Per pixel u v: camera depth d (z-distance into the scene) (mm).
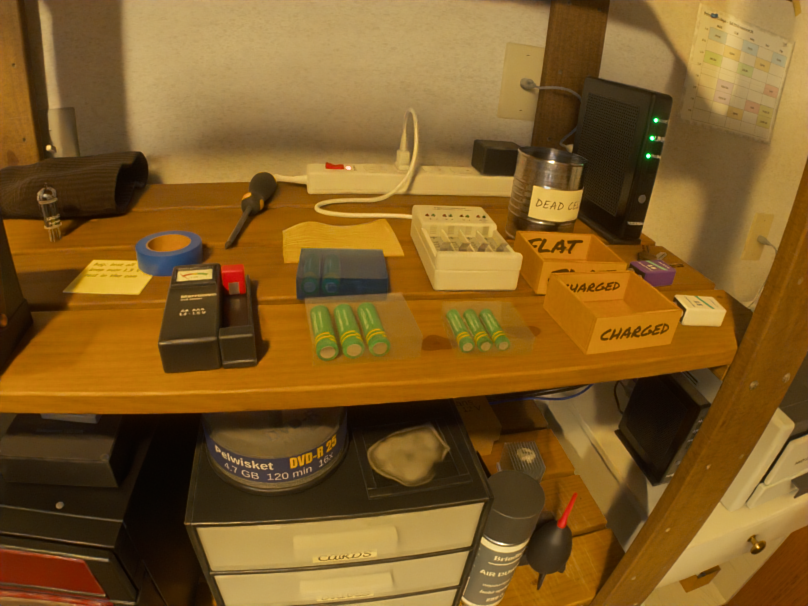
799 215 299
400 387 309
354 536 462
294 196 612
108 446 370
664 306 370
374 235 511
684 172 838
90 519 341
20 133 551
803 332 353
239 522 375
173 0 555
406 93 683
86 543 321
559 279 381
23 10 489
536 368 329
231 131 659
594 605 558
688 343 371
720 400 384
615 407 921
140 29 563
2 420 414
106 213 504
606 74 720
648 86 742
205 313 311
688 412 674
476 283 416
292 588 479
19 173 510
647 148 494
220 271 370
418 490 420
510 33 665
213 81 620
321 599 460
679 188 853
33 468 347
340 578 497
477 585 526
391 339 348
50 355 292
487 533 482
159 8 555
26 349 293
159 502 436
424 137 720
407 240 513
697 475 419
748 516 671
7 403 257
